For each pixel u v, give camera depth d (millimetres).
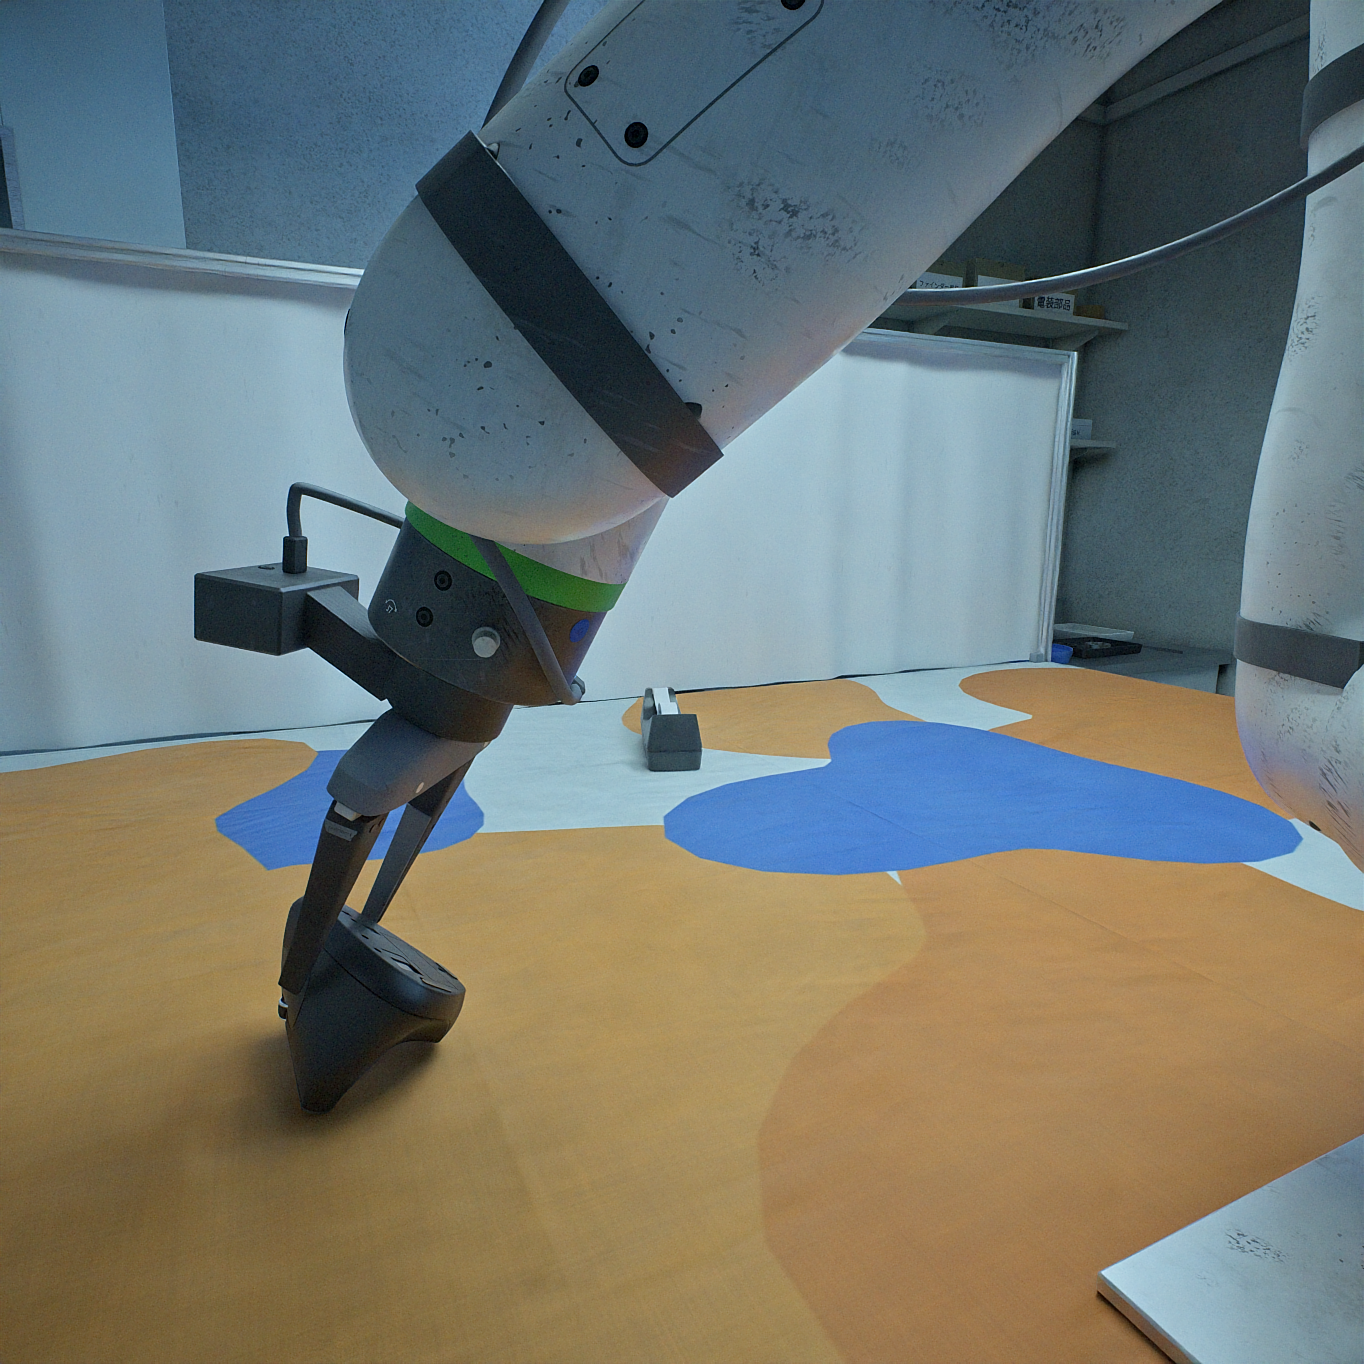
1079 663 2123
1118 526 2598
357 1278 334
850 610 1550
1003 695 1404
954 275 2185
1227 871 720
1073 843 778
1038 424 1657
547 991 534
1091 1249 350
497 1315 319
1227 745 1110
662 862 731
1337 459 370
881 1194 377
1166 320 2414
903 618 1588
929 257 229
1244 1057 474
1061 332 2489
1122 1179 387
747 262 202
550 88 204
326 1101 417
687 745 978
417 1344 308
